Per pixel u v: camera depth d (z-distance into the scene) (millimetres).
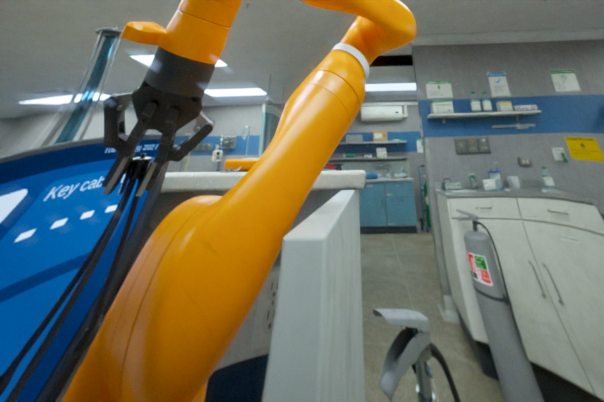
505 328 2330
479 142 3522
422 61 4016
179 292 252
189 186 680
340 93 429
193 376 252
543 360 2510
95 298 549
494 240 2709
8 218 619
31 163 658
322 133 386
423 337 979
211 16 400
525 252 2680
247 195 302
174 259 263
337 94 426
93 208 604
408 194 6038
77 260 574
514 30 4001
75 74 5377
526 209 2795
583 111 3642
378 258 4301
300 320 196
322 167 381
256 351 727
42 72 5141
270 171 327
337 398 264
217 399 754
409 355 937
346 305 353
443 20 3689
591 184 3335
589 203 2834
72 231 593
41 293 565
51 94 6450
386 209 5942
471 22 3753
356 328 525
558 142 3507
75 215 603
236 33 3920
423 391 953
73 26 3640
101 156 647
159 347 245
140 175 398
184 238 271
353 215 563
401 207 5944
